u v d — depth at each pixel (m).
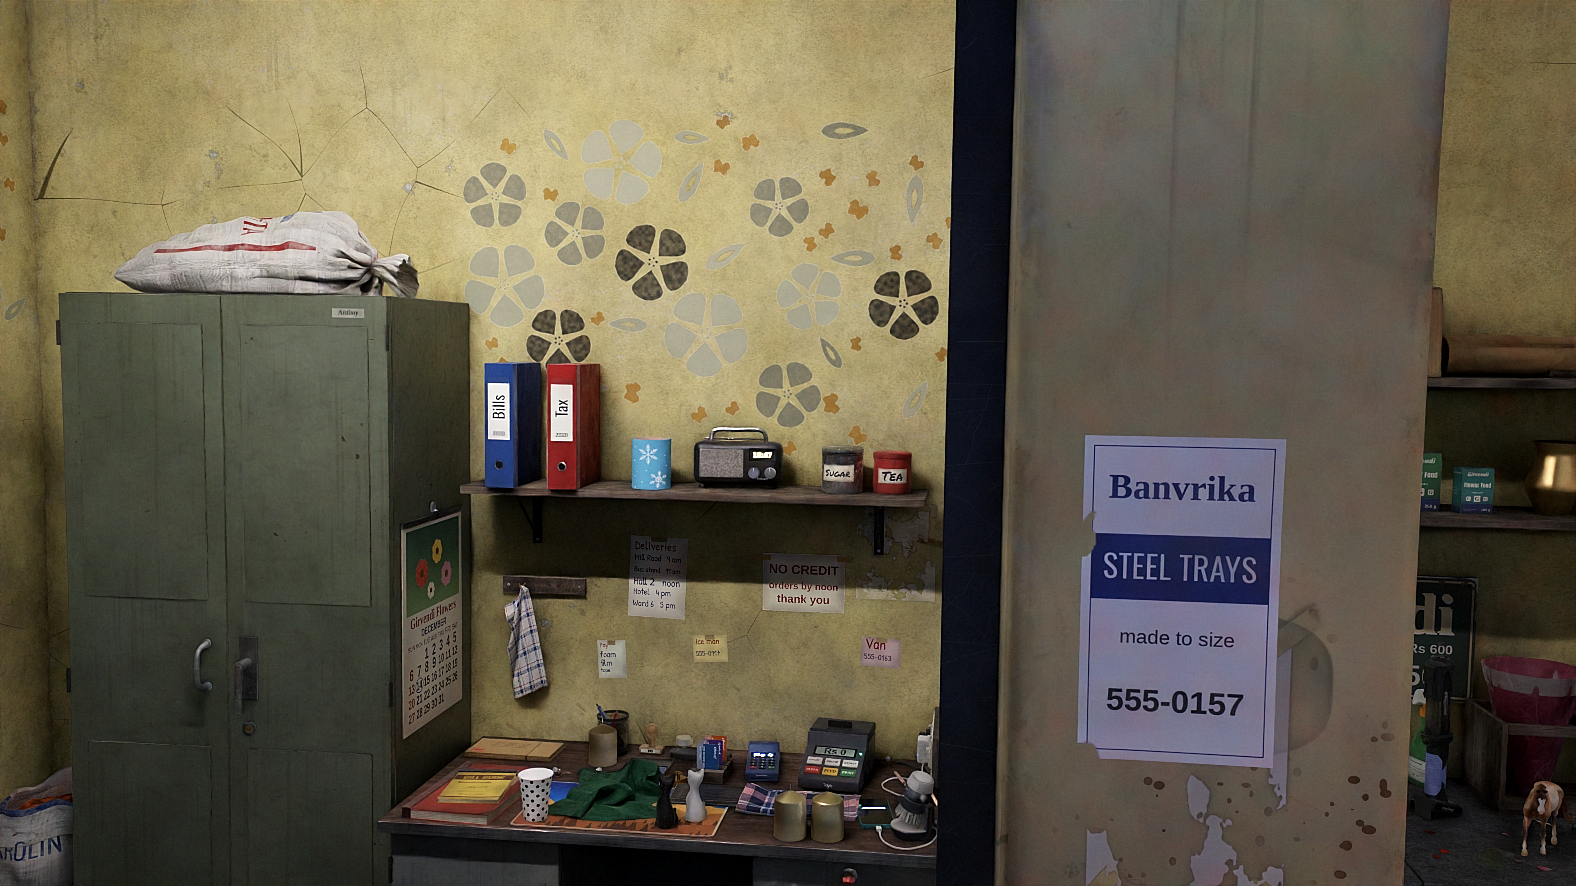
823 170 3.123
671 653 3.269
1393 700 0.720
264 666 2.907
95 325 2.895
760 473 3.078
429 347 3.028
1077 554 0.738
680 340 3.202
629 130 3.179
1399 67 0.695
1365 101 0.699
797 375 3.169
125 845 2.984
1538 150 2.905
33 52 3.376
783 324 3.165
